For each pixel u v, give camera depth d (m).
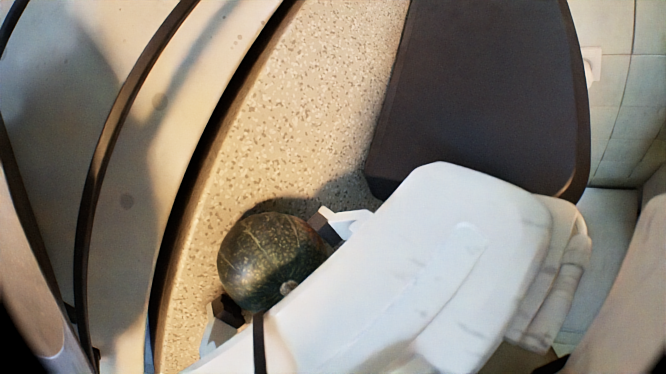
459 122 0.153
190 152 0.130
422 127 0.173
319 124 0.186
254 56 0.220
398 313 0.061
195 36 0.129
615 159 0.385
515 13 0.147
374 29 0.225
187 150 0.129
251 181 0.150
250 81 0.165
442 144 0.156
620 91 0.235
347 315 0.065
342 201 0.201
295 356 0.056
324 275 0.085
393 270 0.074
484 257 0.061
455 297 0.055
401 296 0.066
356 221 0.115
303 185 0.177
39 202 0.051
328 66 0.190
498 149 0.127
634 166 0.346
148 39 0.108
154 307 0.146
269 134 0.159
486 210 0.075
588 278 0.427
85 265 0.053
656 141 0.227
